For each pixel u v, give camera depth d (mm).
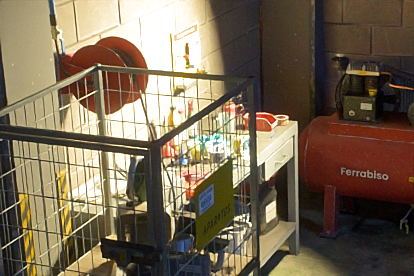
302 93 6615
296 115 6687
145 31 5164
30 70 3901
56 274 4235
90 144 3100
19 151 3526
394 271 5775
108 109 4425
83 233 4416
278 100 6708
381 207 6673
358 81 6059
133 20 5039
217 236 3718
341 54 6090
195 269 3644
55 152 4123
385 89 6582
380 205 6706
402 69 6490
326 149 6085
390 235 6245
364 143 6006
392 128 5913
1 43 3716
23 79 3865
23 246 3992
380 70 6009
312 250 6079
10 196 3908
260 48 6672
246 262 3876
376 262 5893
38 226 4069
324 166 6096
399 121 6034
